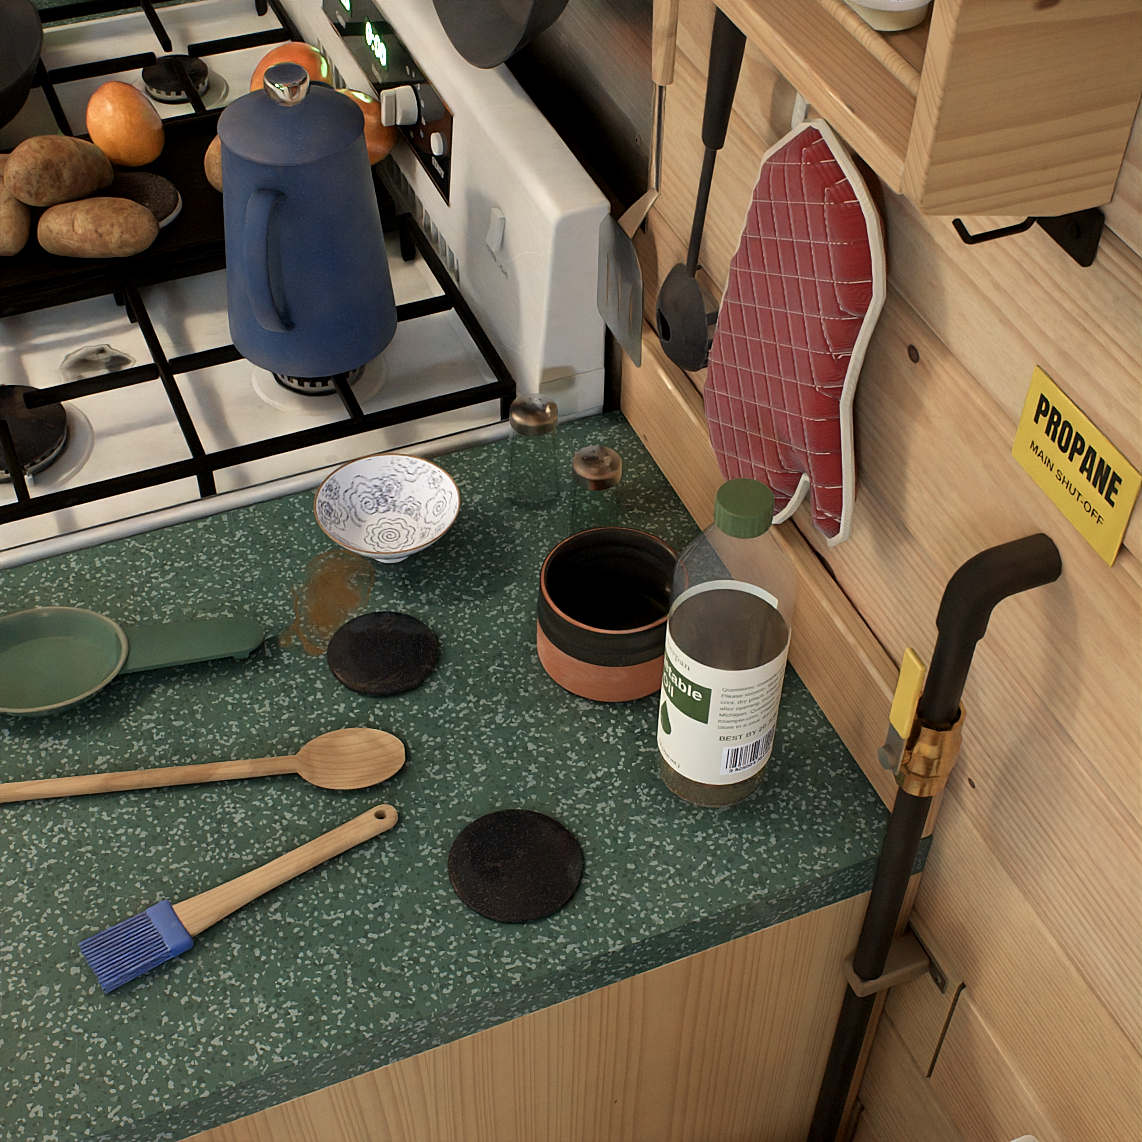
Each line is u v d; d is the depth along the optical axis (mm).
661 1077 1209
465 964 1047
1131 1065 970
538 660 1214
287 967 1043
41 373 1435
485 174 1357
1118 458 820
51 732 1161
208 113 1625
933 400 970
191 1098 984
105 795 1127
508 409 1383
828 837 1117
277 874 1077
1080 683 910
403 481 1291
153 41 1802
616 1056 1158
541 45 1383
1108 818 921
